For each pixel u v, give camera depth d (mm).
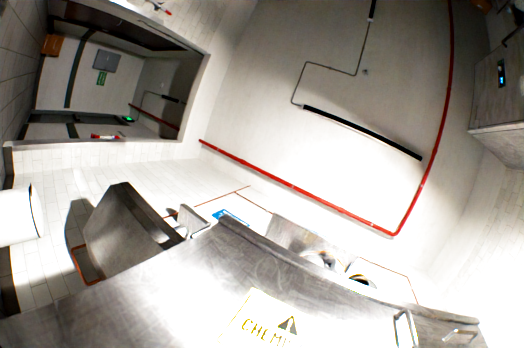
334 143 1859
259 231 1433
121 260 421
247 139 2268
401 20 1318
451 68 1084
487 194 851
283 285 344
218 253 376
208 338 179
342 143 1824
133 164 1592
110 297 159
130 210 538
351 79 1712
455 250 1083
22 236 219
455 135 1239
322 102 1870
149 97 3107
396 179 1604
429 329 206
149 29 1437
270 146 2154
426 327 216
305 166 2006
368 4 1454
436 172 1387
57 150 803
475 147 1103
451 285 869
